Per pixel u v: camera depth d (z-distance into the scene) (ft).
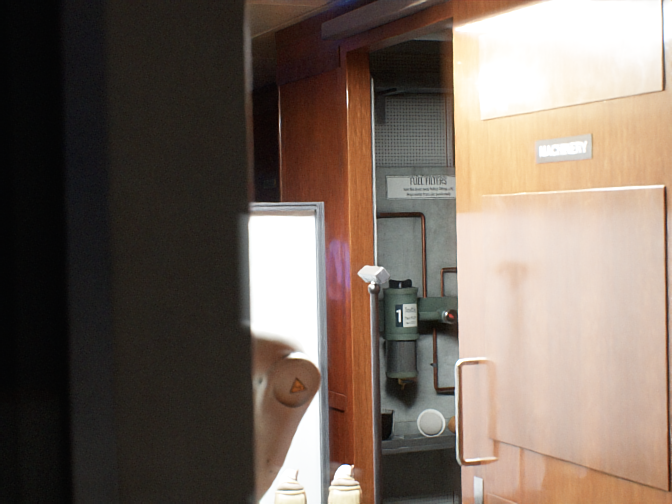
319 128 12.522
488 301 9.180
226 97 3.573
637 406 7.565
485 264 9.206
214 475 3.575
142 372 3.497
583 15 7.969
